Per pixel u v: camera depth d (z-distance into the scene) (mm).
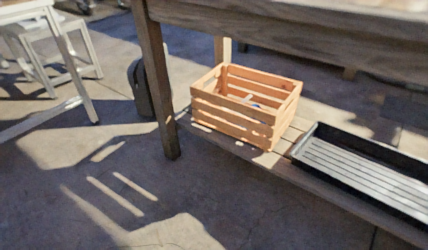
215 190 1138
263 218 1025
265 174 1204
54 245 958
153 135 1445
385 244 932
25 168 1269
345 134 1028
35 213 1068
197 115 1140
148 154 1327
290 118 1117
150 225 1013
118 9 3641
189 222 1019
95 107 1683
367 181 893
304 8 479
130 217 1043
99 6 3803
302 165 927
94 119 1508
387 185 878
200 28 719
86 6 3329
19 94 1838
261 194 1116
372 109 1593
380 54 482
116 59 2280
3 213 1071
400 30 408
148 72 977
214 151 1333
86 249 944
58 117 1604
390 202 822
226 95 1323
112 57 2316
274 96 1167
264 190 1132
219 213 1048
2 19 998
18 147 1392
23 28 1556
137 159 1300
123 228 1006
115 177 1210
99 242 963
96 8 3714
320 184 889
